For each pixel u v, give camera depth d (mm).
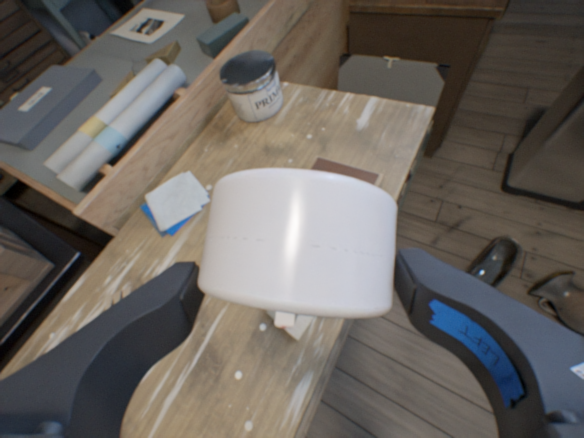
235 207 89
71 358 71
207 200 549
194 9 1022
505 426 67
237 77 570
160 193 570
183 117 639
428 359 1091
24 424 57
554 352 62
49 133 800
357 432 1026
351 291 81
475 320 76
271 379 374
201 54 847
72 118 818
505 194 1357
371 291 85
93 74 865
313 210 82
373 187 90
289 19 856
